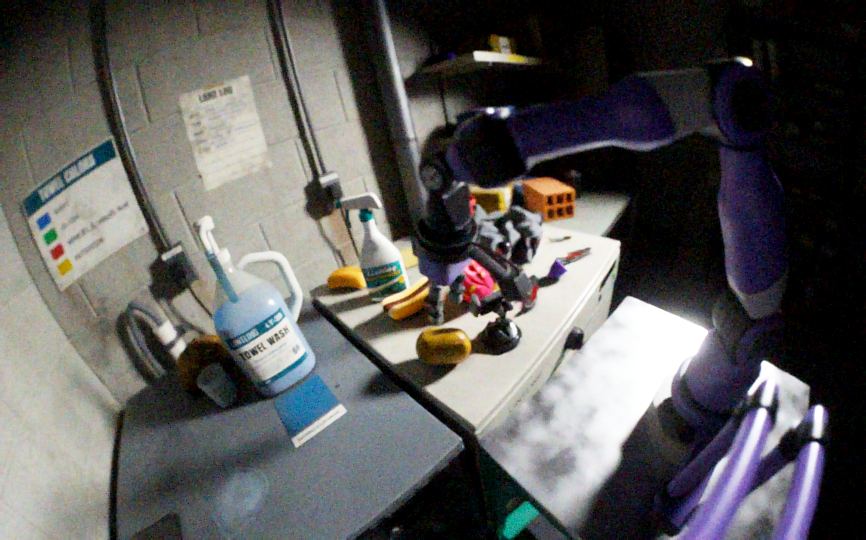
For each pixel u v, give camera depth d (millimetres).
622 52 1425
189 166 629
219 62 577
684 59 1313
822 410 51
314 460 386
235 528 282
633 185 1325
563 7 1585
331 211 980
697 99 116
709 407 222
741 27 769
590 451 328
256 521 296
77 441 306
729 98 101
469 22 1103
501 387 446
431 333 491
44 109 247
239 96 656
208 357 560
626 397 378
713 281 1702
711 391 218
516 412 417
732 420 111
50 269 377
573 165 1778
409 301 632
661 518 166
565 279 648
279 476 364
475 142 191
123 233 534
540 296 618
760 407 77
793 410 202
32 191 289
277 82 716
